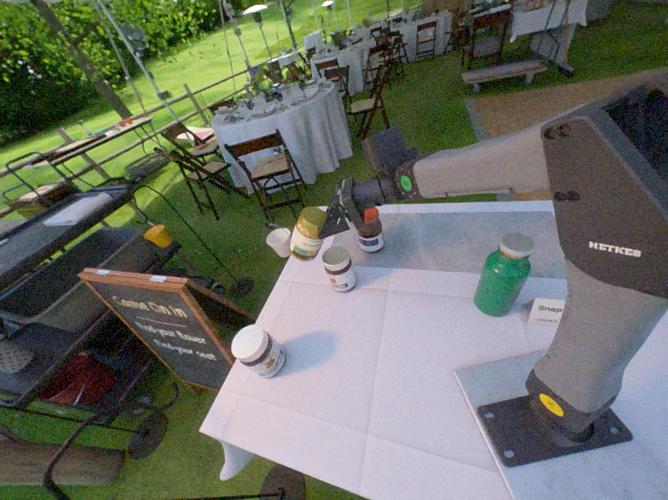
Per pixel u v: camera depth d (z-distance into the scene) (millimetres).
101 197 1078
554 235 625
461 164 253
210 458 1059
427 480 363
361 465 391
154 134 4785
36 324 1137
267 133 2334
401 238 740
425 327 530
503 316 510
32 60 20763
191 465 1056
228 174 3477
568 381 256
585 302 201
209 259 2114
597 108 149
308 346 558
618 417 348
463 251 653
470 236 685
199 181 2337
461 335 501
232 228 2386
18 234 1074
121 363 1288
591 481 318
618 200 141
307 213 508
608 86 2797
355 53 4825
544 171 181
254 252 2010
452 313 539
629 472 316
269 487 936
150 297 752
